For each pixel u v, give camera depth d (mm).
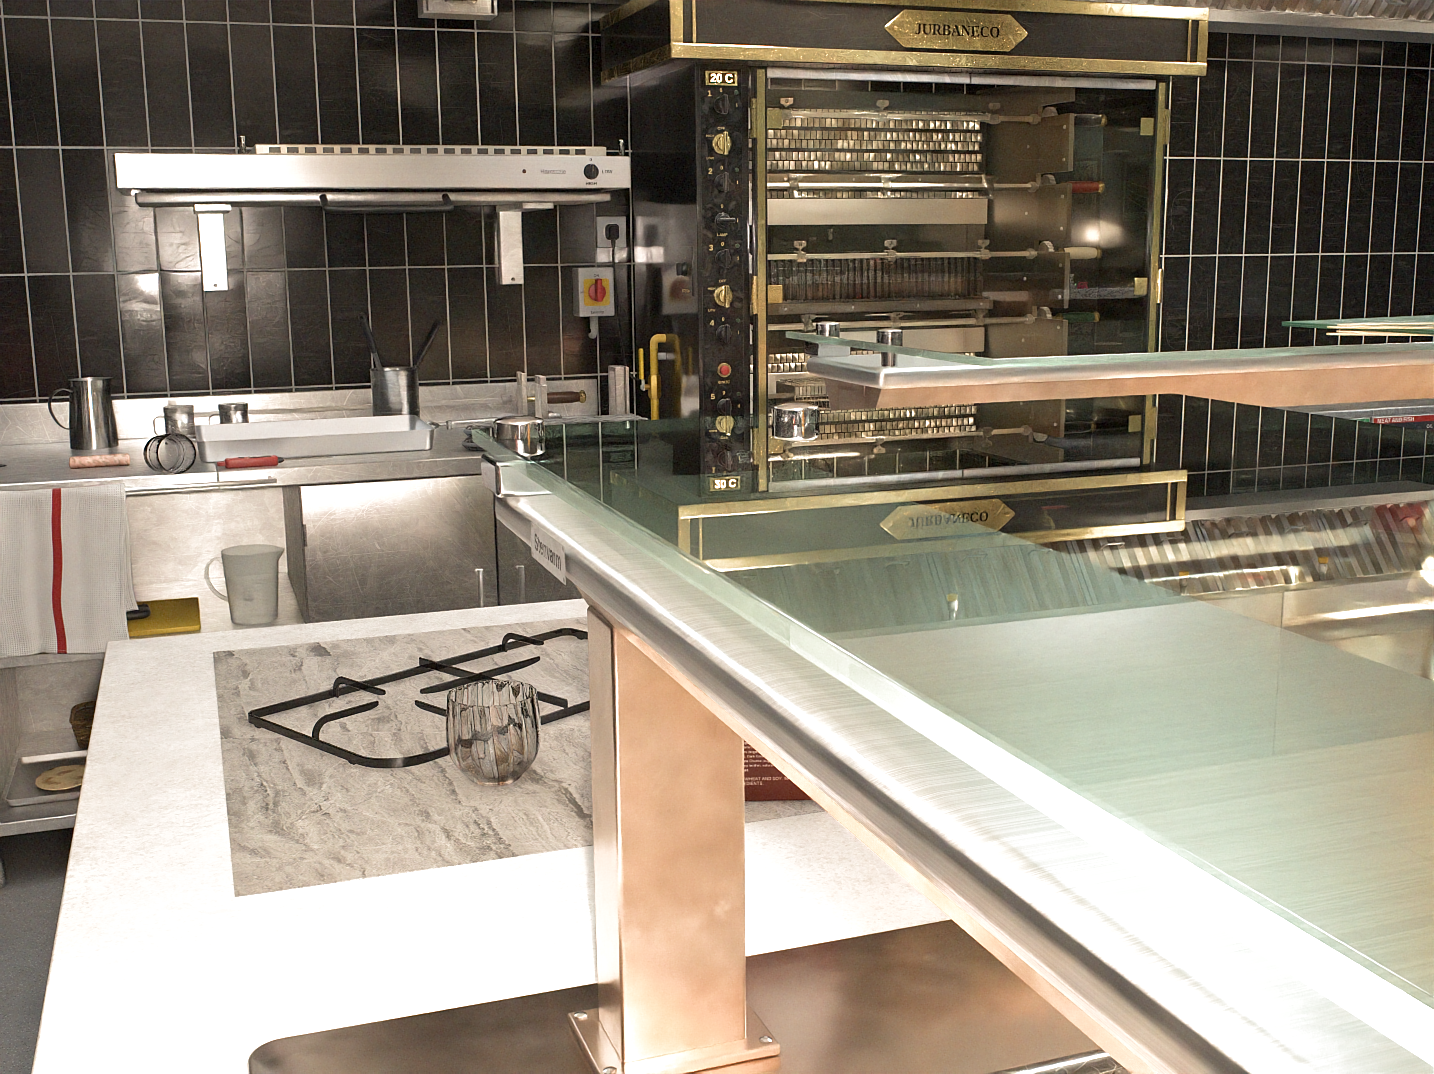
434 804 1264
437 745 1414
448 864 1141
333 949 1005
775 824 1214
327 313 3864
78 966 983
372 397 3789
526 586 3450
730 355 3649
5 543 2996
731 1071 844
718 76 3509
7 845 3466
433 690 1507
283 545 3911
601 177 3548
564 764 1358
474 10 3672
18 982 2813
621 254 4098
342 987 953
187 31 3633
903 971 958
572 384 4092
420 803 1267
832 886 1096
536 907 1067
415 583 3361
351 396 3898
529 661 1601
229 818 1237
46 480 3076
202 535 3837
